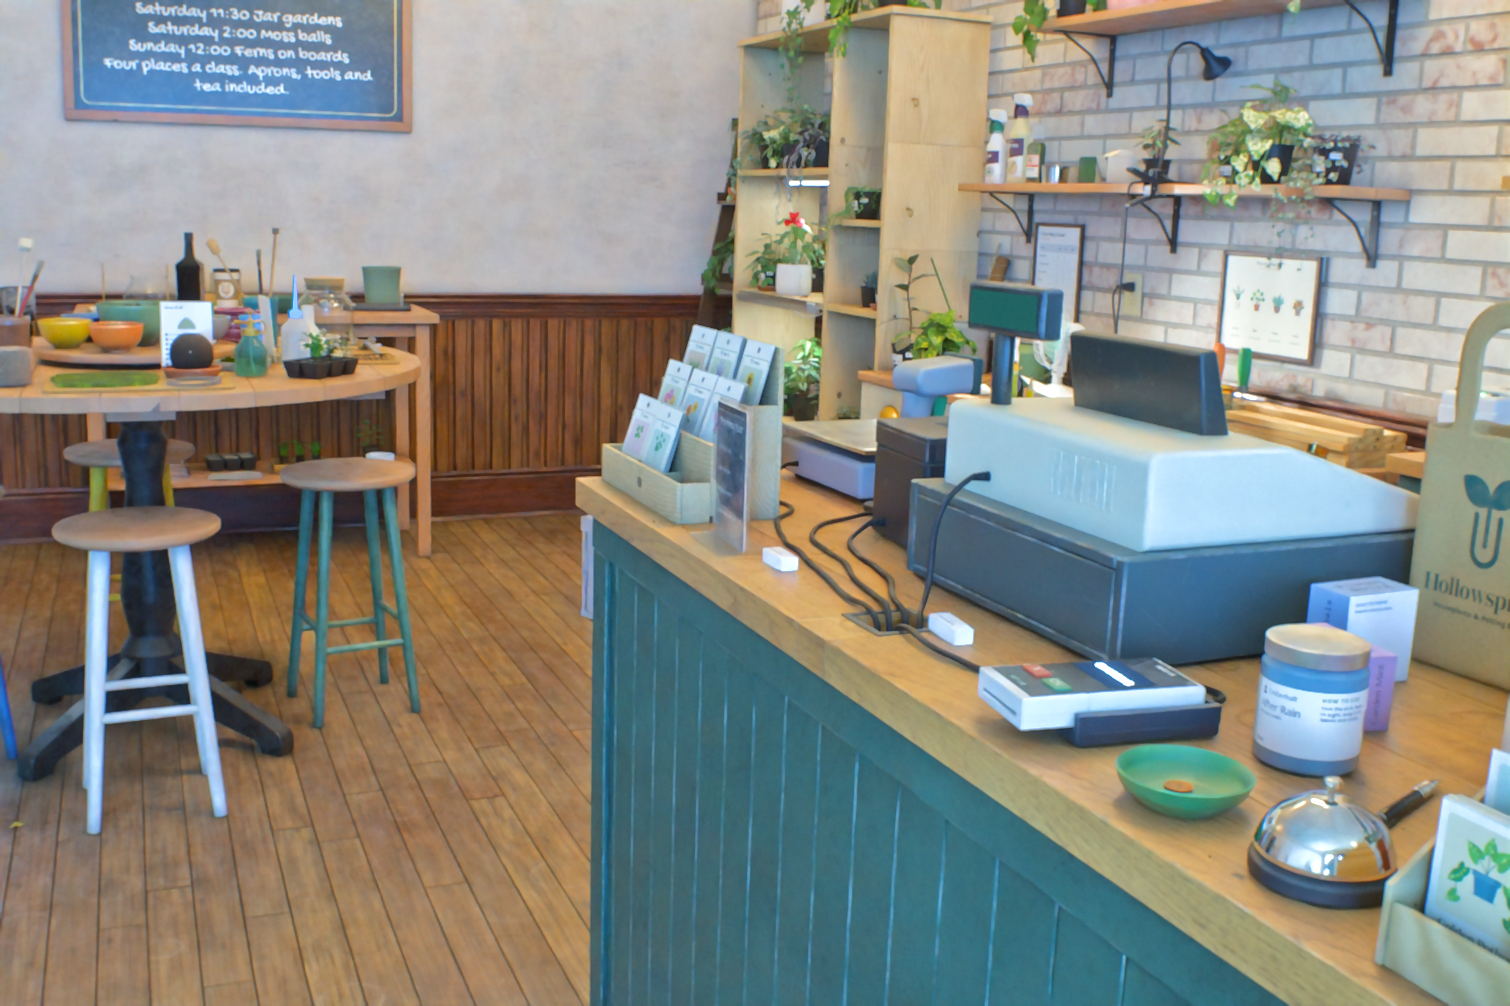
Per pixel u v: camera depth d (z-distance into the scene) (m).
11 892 2.640
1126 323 3.859
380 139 5.499
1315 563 1.258
